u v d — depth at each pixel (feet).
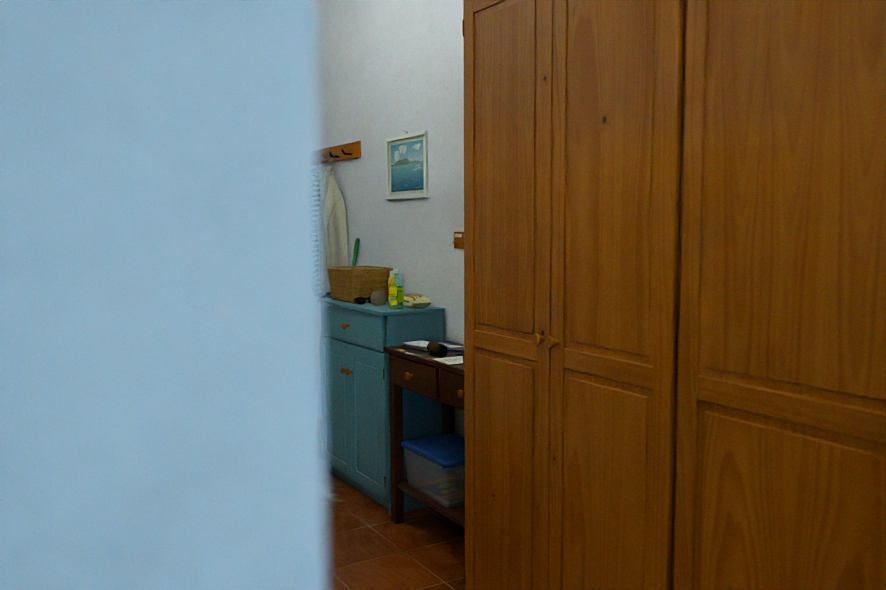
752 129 5.328
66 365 1.247
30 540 1.241
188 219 1.324
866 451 4.779
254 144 1.369
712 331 5.706
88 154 1.239
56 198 1.222
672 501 6.179
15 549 1.232
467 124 8.292
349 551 10.833
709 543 5.834
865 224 4.696
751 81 5.315
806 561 5.153
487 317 8.177
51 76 1.205
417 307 12.312
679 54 5.838
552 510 7.408
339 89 15.348
